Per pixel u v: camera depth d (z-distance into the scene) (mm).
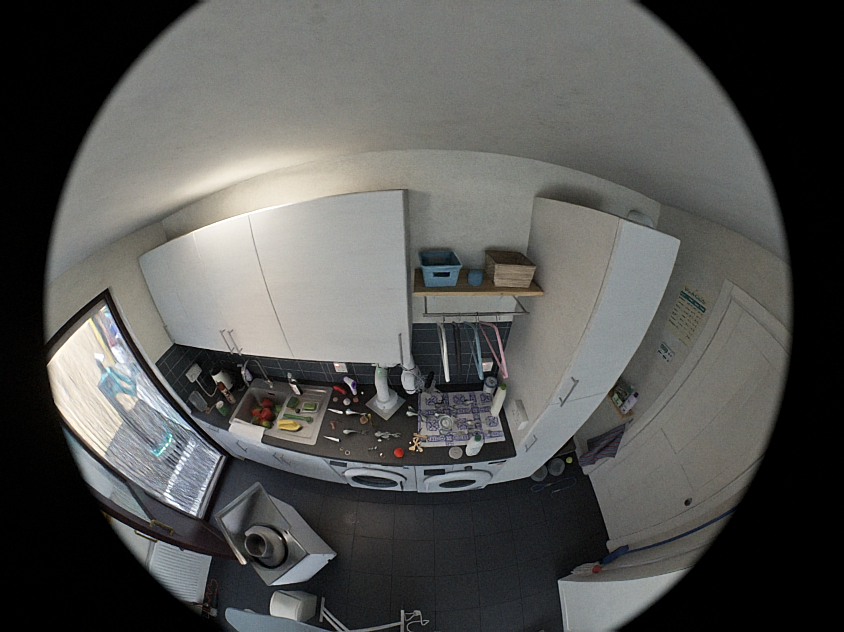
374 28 96
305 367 1543
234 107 167
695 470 369
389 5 65
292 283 816
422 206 979
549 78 157
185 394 1101
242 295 842
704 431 421
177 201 594
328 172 879
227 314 900
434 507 1464
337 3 53
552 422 926
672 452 621
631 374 1201
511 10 59
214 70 71
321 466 1284
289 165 810
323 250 749
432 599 708
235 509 756
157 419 862
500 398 1230
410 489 1565
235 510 750
